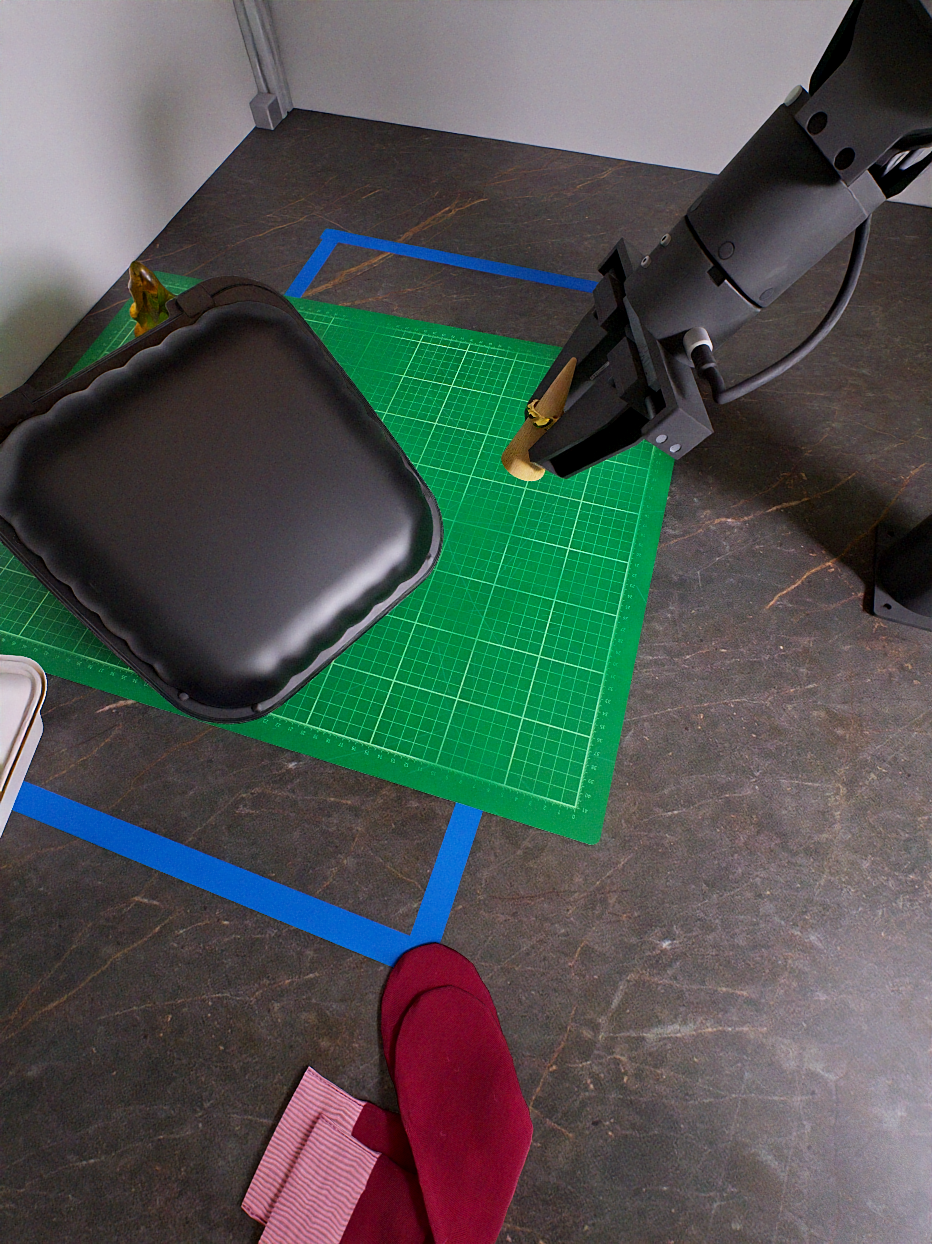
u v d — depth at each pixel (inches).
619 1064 12.89
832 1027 13.08
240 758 16.04
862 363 21.81
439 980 13.58
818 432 20.44
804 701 16.31
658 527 18.78
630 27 23.82
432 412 21.16
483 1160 11.96
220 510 12.89
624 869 14.58
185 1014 13.51
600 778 15.44
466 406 21.24
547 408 12.91
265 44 27.69
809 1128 12.34
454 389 21.62
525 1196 11.99
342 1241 11.64
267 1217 11.89
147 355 12.51
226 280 13.98
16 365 22.04
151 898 14.58
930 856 14.53
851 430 20.44
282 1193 11.98
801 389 21.33
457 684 16.67
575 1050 13.02
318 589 13.83
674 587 17.96
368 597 14.56
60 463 11.67
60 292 22.85
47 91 20.37
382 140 29.25
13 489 11.48
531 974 13.67
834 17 21.75
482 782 15.47
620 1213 11.84
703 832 14.91
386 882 14.60
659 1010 13.30
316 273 24.89
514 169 27.85
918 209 25.71
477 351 22.45
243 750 16.13
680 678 16.70
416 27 26.12
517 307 23.65
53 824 15.40
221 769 15.92
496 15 24.86
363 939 14.06
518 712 16.27
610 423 11.34
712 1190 11.95
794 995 13.36
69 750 16.26
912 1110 12.42
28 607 18.12
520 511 19.19
